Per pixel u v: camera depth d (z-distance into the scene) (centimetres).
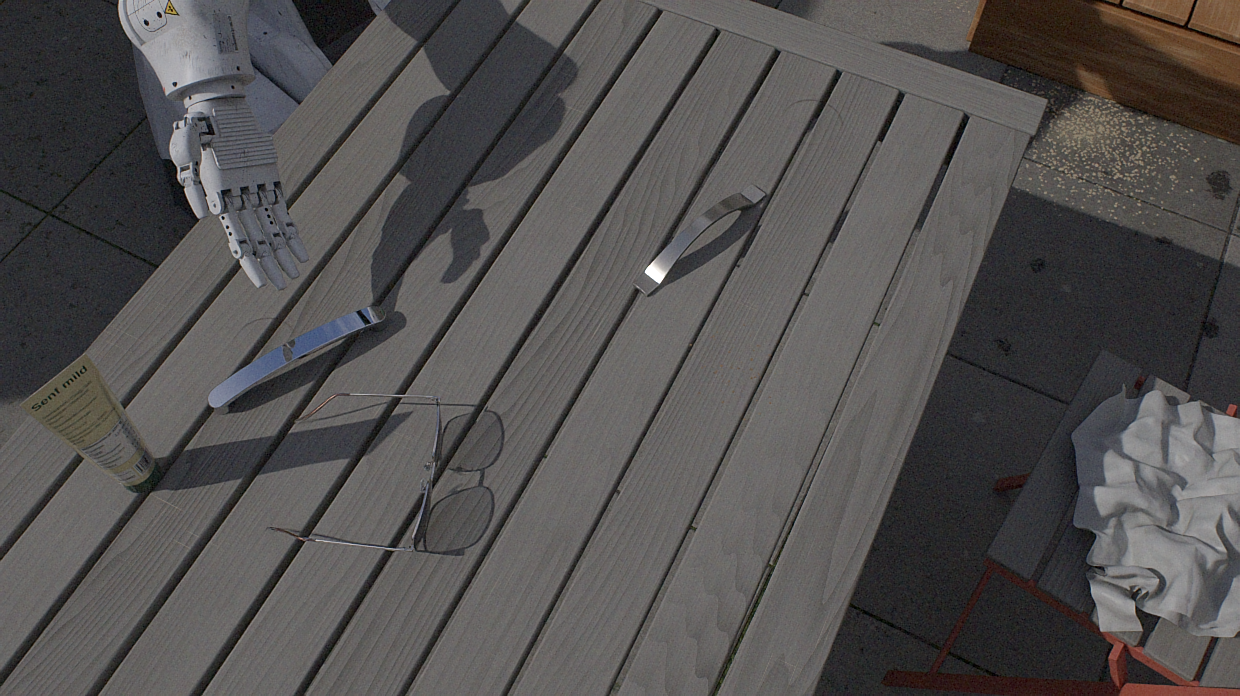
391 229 110.5
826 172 114.4
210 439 98.1
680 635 89.0
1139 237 202.0
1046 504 123.4
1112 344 189.9
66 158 211.6
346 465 96.9
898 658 161.5
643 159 115.3
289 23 161.8
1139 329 191.5
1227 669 113.8
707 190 113.2
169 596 92.1
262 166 100.0
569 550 92.7
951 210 111.8
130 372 101.7
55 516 94.3
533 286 106.9
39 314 192.8
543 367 102.1
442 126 117.7
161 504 94.9
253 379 98.5
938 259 108.6
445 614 89.9
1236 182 208.9
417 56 123.2
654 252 109.0
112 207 205.4
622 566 92.0
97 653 88.1
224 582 91.2
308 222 110.9
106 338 103.7
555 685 86.9
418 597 90.6
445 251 109.1
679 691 86.6
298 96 169.5
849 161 115.2
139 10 95.6
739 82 121.2
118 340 103.6
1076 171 210.3
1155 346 189.7
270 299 106.0
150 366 102.2
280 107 167.8
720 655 88.1
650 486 95.8
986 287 196.1
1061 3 208.0
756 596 166.3
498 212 111.6
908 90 120.7
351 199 112.5
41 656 88.0
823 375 101.7
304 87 164.7
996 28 219.3
